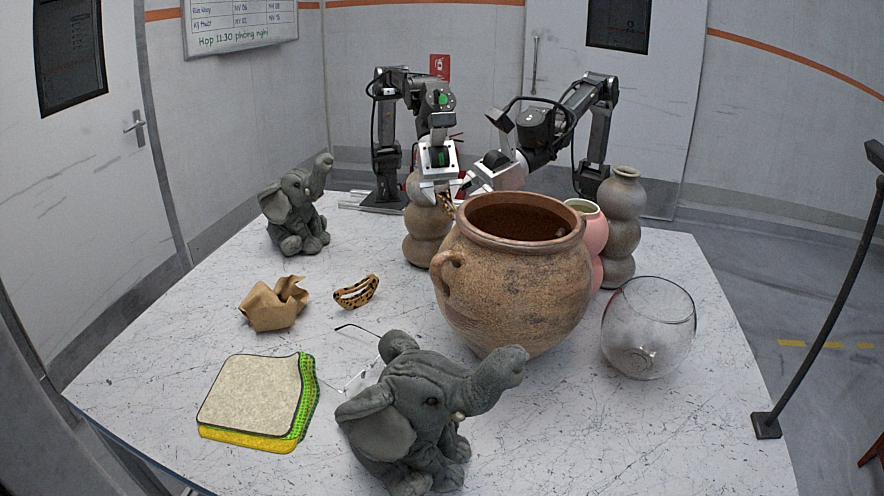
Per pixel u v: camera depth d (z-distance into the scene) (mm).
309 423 624
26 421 72
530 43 2673
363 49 3015
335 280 984
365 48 3008
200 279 968
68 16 3826
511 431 621
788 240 2781
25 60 866
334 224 1237
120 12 1259
